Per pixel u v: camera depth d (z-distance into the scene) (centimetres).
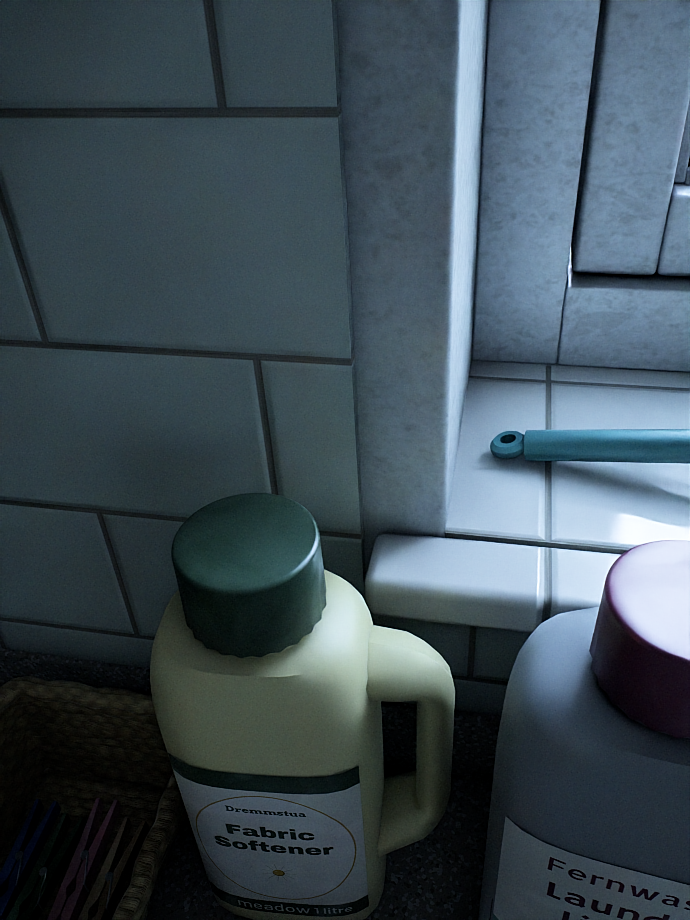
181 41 27.5
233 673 31.2
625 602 26.0
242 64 27.6
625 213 46.6
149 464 39.8
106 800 49.0
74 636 49.9
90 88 29.1
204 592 29.0
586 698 28.1
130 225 32.1
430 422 36.1
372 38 27.1
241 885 40.8
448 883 44.8
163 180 30.7
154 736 48.5
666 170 44.8
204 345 34.9
